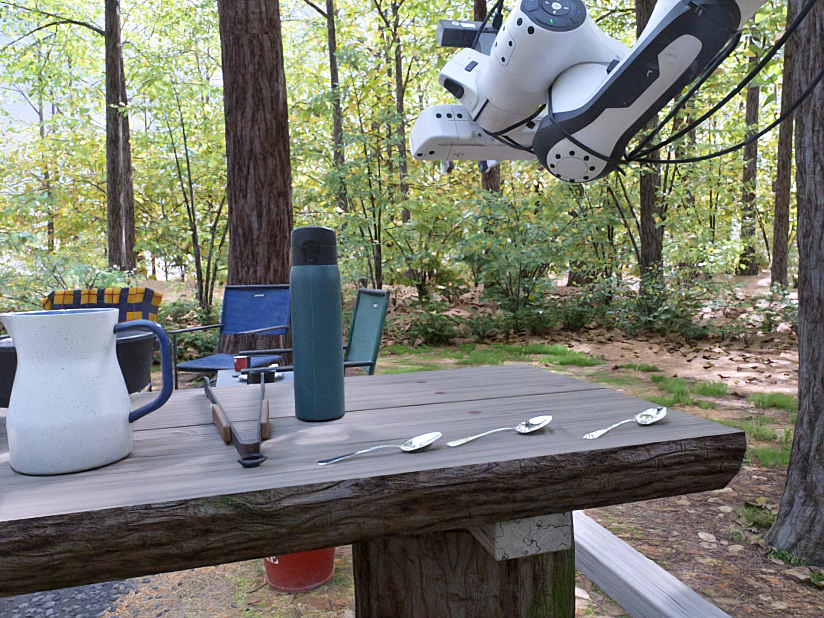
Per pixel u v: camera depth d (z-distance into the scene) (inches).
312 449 26.18
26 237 421.74
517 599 29.55
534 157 36.68
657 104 24.32
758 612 67.11
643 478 25.95
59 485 22.51
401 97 959.58
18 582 20.06
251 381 86.14
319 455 25.30
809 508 78.20
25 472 23.60
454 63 31.86
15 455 23.75
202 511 20.84
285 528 21.94
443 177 1755.63
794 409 157.18
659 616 62.68
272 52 210.49
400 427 29.41
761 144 1318.94
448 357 265.13
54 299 157.43
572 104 26.64
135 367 32.06
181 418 32.52
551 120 26.80
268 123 209.97
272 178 211.40
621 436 26.82
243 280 212.02
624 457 25.31
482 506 24.08
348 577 77.45
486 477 23.63
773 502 97.43
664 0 22.19
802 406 81.65
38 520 19.56
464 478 23.40
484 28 33.61
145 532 20.46
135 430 30.29
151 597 73.80
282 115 214.92
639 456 25.49
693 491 27.80
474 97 31.03
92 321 24.30
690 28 21.68
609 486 25.58
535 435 27.37
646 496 26.99
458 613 28.84
